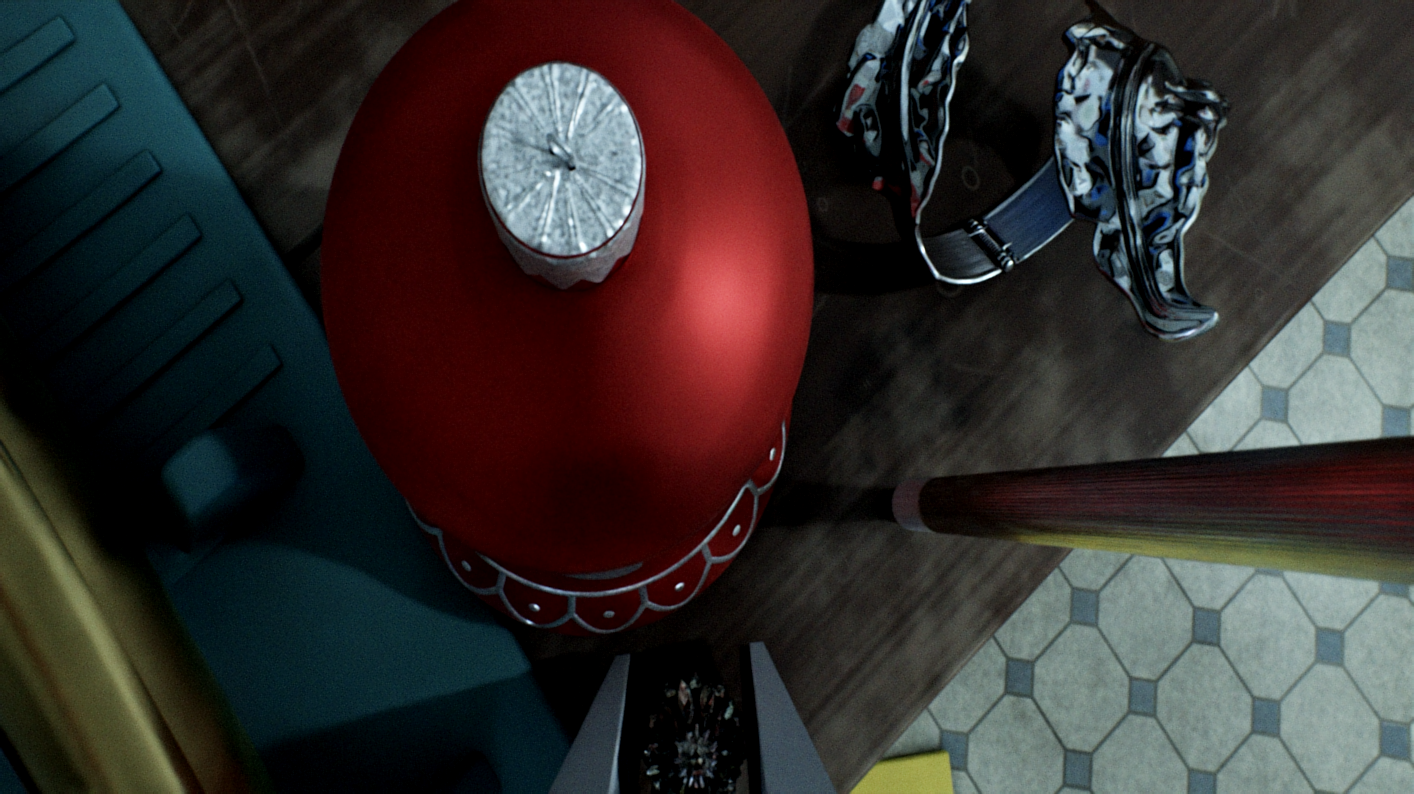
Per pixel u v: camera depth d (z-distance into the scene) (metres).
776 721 0.169
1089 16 0.194
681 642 0.207
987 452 0.216
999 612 0.213
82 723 0.157
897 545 0.213
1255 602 1.095
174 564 0.188
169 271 0.202
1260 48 0.230
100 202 0.201
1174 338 0.152
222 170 0.205
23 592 0.159
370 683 0.197
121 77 0.205
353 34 0.213
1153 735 1.072
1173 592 1.089
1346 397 1.125
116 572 0.168
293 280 0.205
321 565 0.199
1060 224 0.212
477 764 0.193
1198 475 0.088
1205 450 1.107
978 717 1.059
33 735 0.157
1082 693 1.070
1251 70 0.229
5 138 0.202
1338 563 0.072
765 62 0.220
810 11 0.222
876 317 0.217
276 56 0.212
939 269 0.205
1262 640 1.092
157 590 0.174
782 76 0.220
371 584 0.199
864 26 0.223
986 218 0.219
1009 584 0.214
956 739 1.055
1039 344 0.219
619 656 0.198
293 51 0.212
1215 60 0.229
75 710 0.157
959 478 0.159
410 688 0.198
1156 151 0.168
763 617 0.209
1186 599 1.089
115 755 0.156
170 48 0.210
